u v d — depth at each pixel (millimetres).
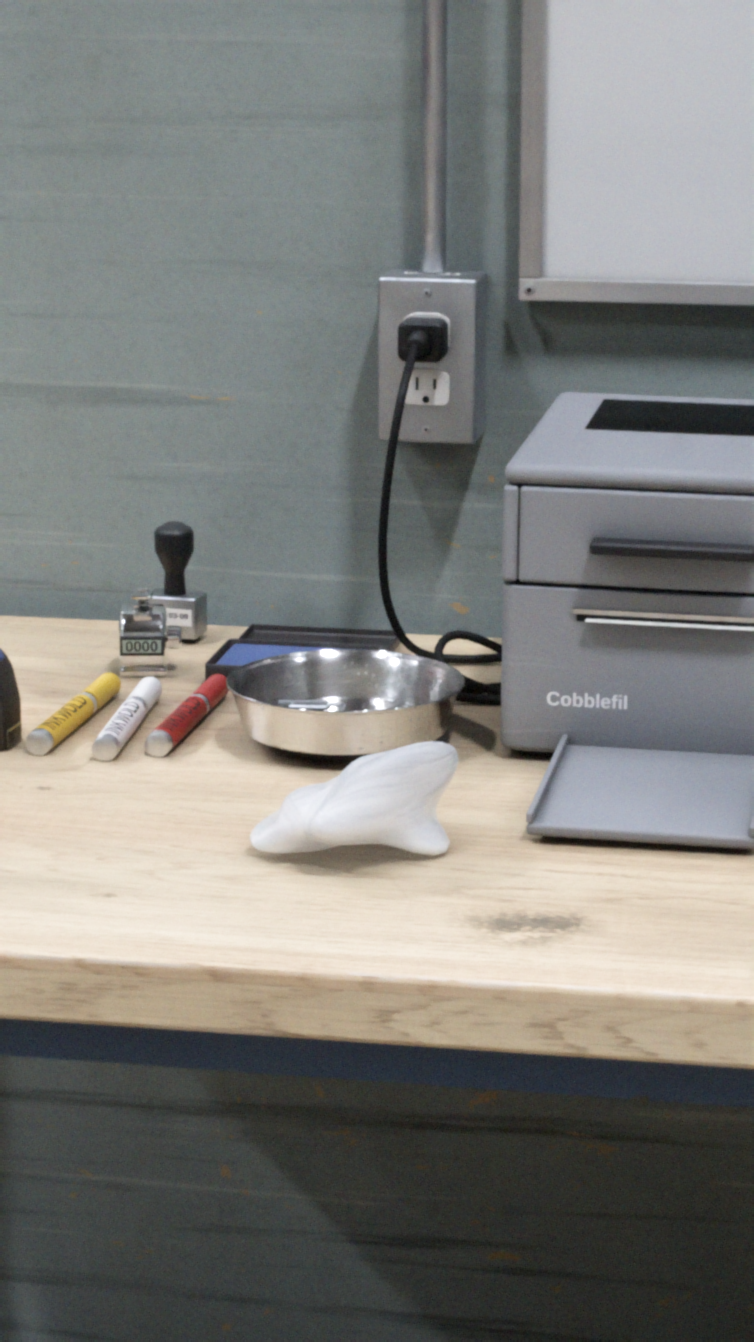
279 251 2271
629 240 2208
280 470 2311
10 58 2271
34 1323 2523
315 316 2278
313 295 2274
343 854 1798
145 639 2157
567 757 1938
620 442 1997
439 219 2217
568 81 2188
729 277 2202
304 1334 2483
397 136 2235
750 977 1606
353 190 2250
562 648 1953
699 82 2173
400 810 1774
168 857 1793
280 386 2295
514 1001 1599
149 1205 2479
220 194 2268
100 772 1954
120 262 2294
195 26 2241
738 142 2178
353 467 2301
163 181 2273
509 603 1953
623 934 1668
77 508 2346
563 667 1956
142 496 2335
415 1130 2422
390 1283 2458
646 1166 2396
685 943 1655
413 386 2227
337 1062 1677
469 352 2215
